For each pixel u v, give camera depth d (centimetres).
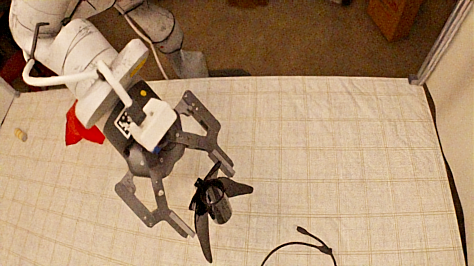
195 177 55.4
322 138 53.3
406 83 54.5
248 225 48.7
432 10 157.2
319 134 53.9
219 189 29.3
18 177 66.4
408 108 51.6
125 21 218.9
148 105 22.7
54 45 24.2
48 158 66.9
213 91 64.6
